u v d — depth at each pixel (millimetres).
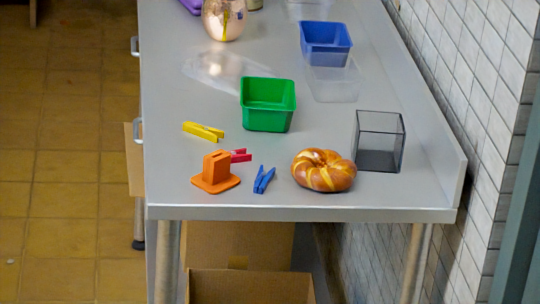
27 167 3459
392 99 2130
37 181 3392
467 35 1833
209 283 2484
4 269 2985
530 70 1574
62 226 3191
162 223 1772
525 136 1625
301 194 1790
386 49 2233
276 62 2229
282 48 2293
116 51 4273
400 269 2213
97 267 3033
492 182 1700
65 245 3110
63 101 3869
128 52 4276
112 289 2952
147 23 2341
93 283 2968
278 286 2502
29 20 4455
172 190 1763
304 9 2494
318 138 1963
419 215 1794
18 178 3397
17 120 3718
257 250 2665
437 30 2000
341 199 1788
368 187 1829
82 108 3837
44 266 3014
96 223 3221
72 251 3087
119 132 3711
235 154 1860
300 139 1953
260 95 2055
